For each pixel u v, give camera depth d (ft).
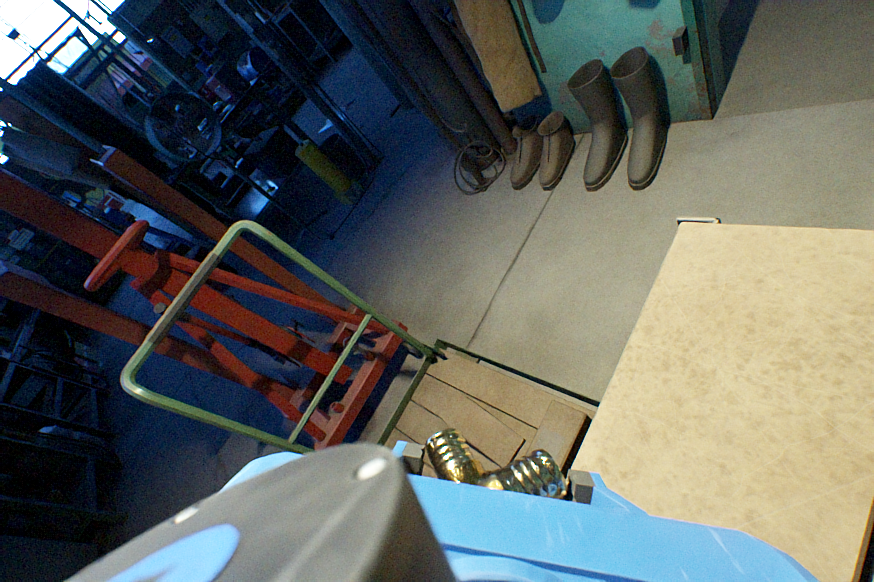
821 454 0.663
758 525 0.663
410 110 10.271
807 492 0.650
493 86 5.003
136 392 2.635
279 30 19.294
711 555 0.435
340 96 15.261
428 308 5.872
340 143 9.352
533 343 4.520
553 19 4.609
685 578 0.397
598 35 4.506
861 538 0.594
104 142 11.345
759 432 0.723
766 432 0.718
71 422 10.030
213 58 24.393
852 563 0.587
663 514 0.743
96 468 9.491
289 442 3.414
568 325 4.377
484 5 4.388
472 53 5.195
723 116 4.601
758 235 0.902
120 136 11.415
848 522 0.609
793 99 4.199
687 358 0.857
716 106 4.652
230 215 9.591
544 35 4.838
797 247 0.843
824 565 0.601
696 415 0.794
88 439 9.553
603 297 4.303
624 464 0.823
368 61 9.465
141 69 11.492
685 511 0.727
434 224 6.918
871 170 3.429
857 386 0.680
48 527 7.481
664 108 4.866
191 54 23.541
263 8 18.356
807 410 0.701
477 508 0.474
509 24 4.622
